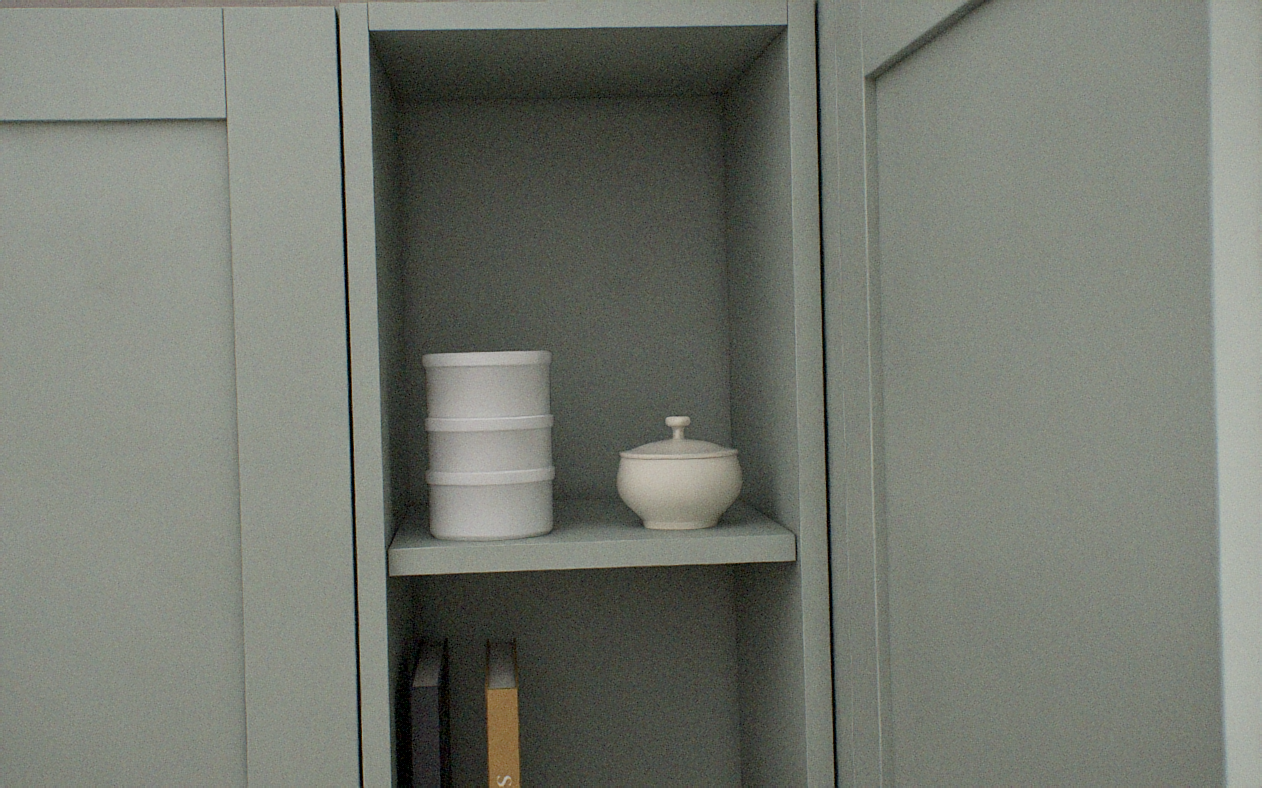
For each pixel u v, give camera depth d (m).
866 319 0.960
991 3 0.736
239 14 1.046
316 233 1.052
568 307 1.368
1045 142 0.670
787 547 1.090
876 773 0.972
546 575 1.371
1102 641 0.623
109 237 1.050
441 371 1.106
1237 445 0.504
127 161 1.050
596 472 1.373
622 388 1.373
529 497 1.108
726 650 1.384
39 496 1.050
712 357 1.378
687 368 1.377
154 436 1.055
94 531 1.053
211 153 1.054
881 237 0.952
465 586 1.367
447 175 1.359
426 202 1.358
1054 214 0.661
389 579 1.093
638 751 1.380
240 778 1.063
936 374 0.842
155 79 1.043
